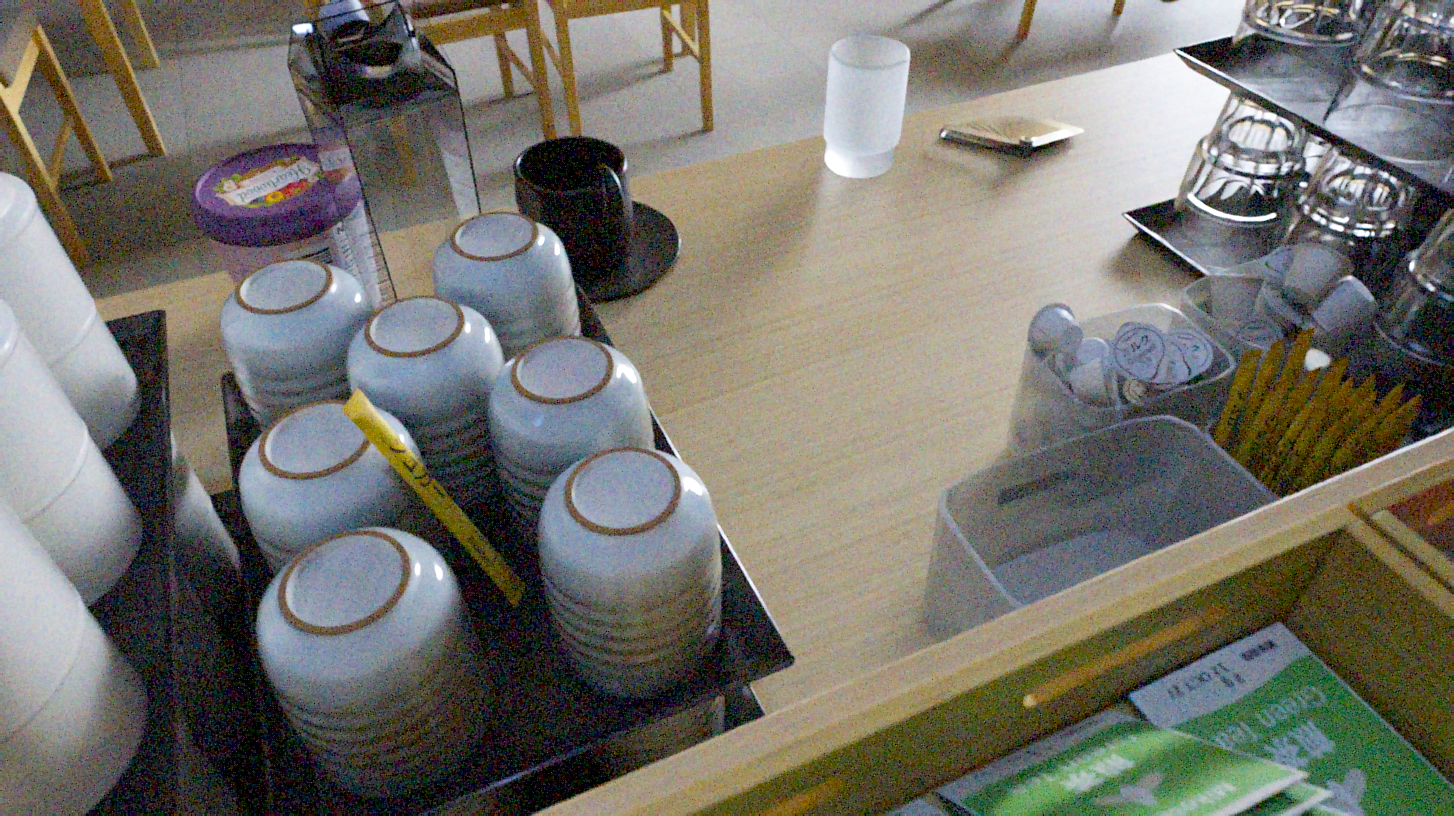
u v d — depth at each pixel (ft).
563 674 1.378
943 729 0.848
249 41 10.440
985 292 2.561
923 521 1.995
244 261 2.228
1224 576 0.900
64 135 7.644
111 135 8.932
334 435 1.325
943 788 0.914
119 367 1.517
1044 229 2.776
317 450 1.304
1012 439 2.165
